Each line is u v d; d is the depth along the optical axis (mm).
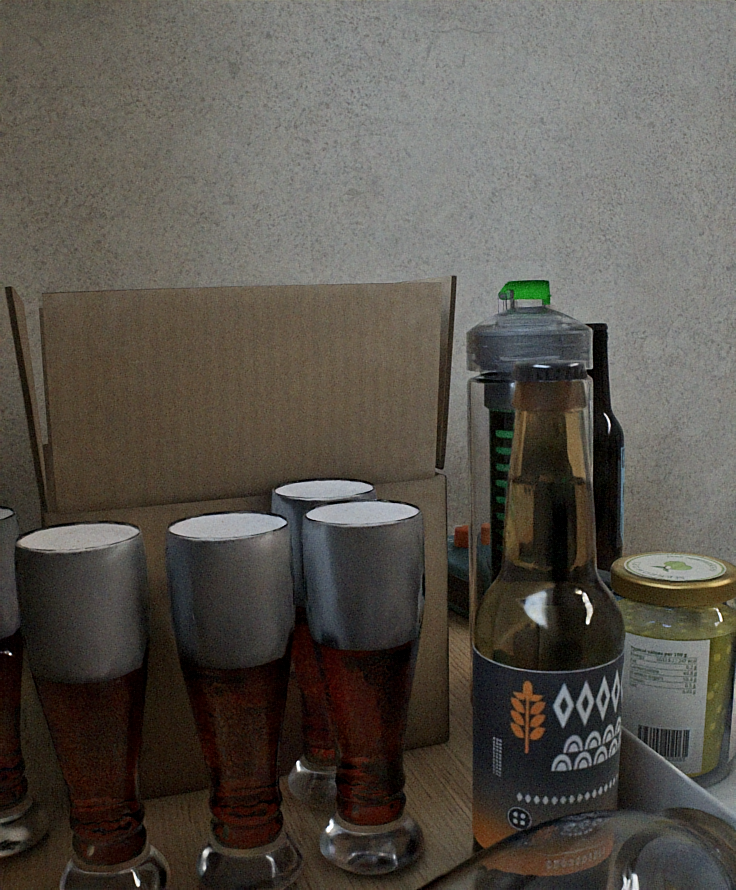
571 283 909
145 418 412
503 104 863
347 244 833
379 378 447
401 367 449
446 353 470
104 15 742
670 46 914
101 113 752
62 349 391
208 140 783
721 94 940
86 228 761
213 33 772
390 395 451
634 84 905
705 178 945
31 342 759
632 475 960
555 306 907
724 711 427
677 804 361
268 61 790
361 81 818
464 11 840
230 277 804
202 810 431
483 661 342
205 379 417
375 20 815
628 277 929
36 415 515
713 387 980
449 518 899
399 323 443
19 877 372
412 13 824
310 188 816
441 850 390
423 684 484
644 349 946
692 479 986
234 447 430
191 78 771
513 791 336
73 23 735
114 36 747
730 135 950
